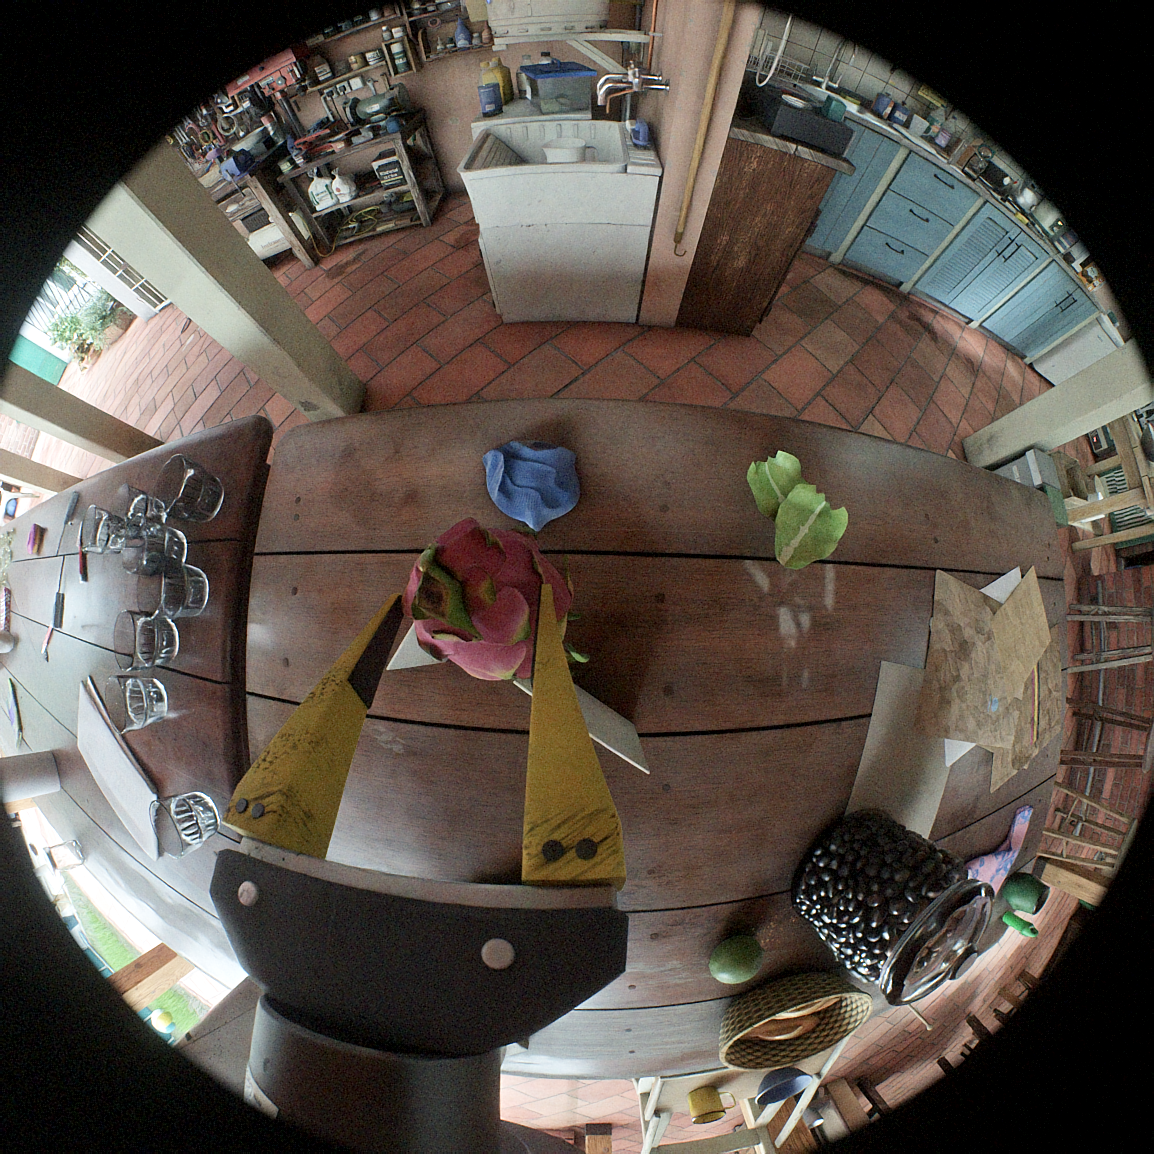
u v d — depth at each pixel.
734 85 0.327
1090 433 1.221
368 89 0.658
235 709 0.371
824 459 0.398
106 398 1.431
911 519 0.388
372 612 0.382
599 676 0.371
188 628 0.368
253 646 0.379
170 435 1.307
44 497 1.358
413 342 1.301
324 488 0.402
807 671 0.368
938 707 0.353
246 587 0.475
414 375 1.277
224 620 0.371
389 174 1.063
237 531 0.388
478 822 0.352
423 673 0.373
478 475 0.399
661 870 0.342
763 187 0.614
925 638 0.368
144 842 0.302
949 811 0.332
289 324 0.763
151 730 0.347
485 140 0.692
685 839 0.346
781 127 0.414
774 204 0.661
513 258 0.975
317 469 0.406
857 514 0.389
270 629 0.381
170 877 0.310
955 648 0.362
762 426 0.404
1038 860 0.870
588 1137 0.661
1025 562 0.377
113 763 0.322
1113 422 0.452
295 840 0.066
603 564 0.385
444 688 0.371
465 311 1.317
